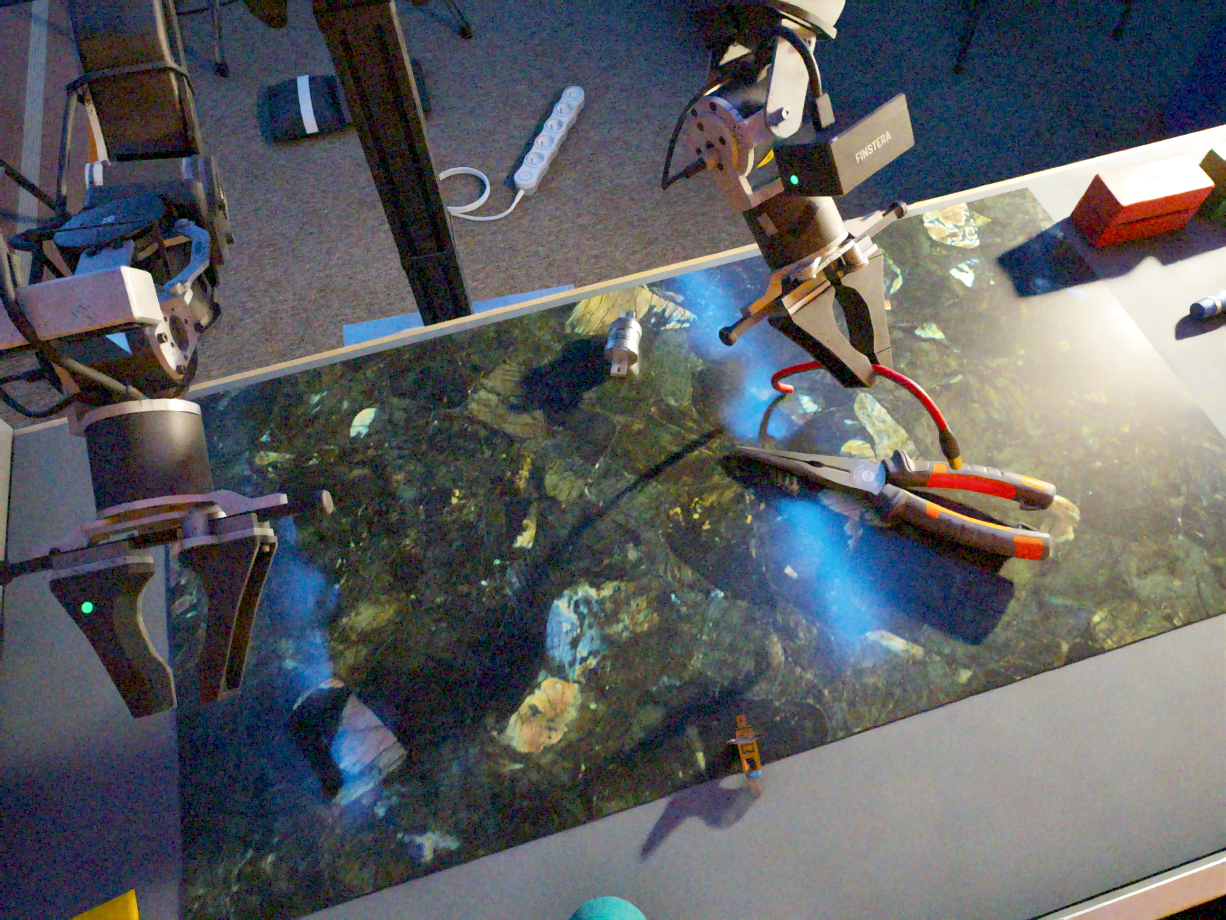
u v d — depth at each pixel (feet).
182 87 1.993
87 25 1.874
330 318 6.259
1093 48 7.507
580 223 6.654
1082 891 1.677
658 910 1.684
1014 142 6.948
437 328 2.446
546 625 1.980
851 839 1.736
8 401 1.469
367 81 2.416
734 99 1.685
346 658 1.956
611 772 1.813
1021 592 1.982
